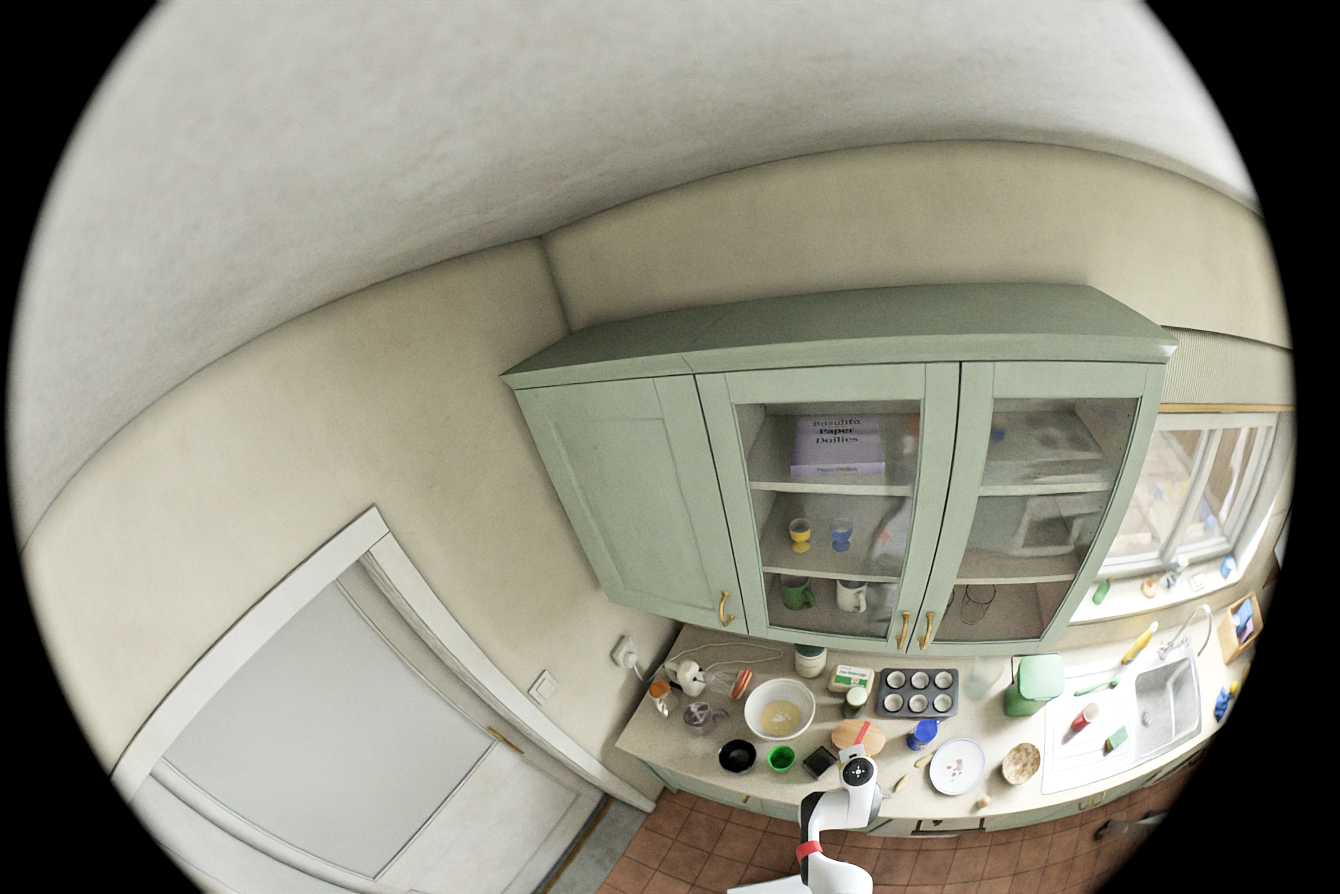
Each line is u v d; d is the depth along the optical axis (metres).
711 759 1.005
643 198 0.823
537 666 0.951
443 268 0.753
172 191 0.056
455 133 0.192
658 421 0.720
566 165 0.372
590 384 0.743
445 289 0.762
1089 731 0.414
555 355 0.833
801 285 0.765
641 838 1.278
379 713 0.759
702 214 0.785
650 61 0.173
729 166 0.639
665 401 0.681
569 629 1.071
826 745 0.926
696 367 0.617
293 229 0.191
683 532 0.831
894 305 0.548
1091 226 0.368
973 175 0.480
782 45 0.165
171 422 0.291
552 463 0.920
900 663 1.081
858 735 0.869
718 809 1.362
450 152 0.219
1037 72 0.117
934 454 0.493
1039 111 0.203
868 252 0.665
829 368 0.520
